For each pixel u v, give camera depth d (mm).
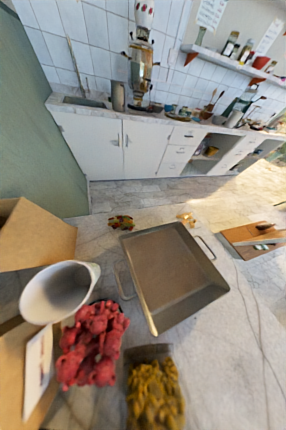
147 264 246
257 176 2480
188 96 1150
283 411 155
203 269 255
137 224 311
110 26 707
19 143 364
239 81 1132
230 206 1635
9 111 357
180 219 348
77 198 824
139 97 899
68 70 826
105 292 206
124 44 779
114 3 645
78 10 640
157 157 1280
